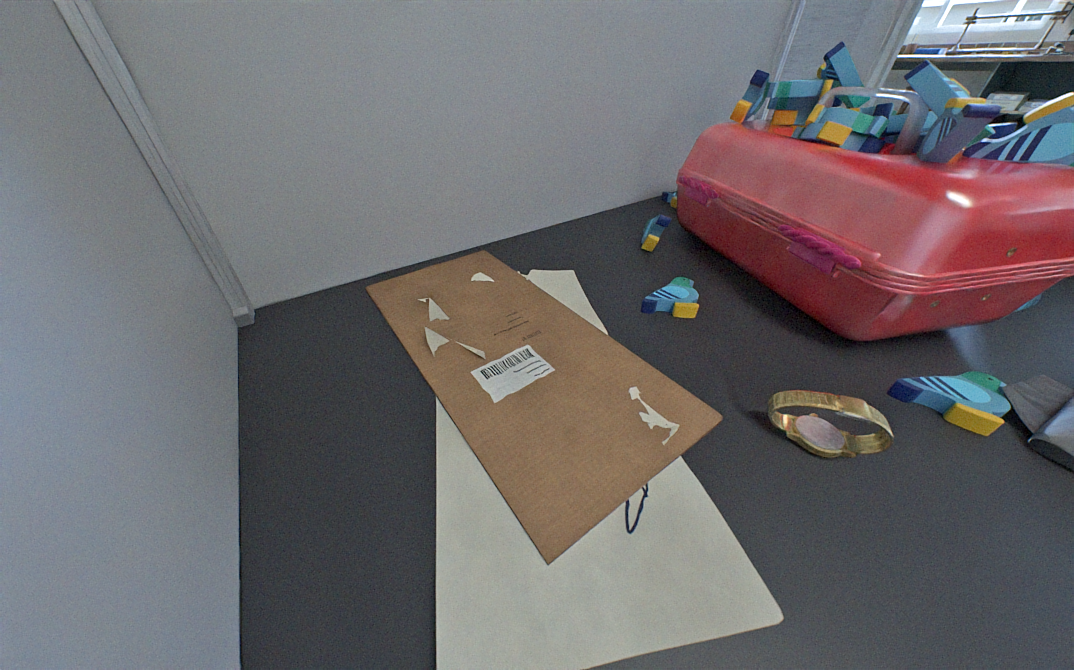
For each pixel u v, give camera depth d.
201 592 0.194
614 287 0.520
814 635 0.208
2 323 0.138
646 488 0.279
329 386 0.375
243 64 0.376
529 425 0.325
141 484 0.180
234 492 0.277
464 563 0.240
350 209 0.500
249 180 0.425
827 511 0.263
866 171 0.358
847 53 0.447
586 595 0.225
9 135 0.181
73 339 0.171
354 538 0.255
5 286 0.146
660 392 0.353
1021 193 0.299
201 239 0.415
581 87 0.599
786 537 0.250
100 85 0.319
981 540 0.246
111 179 0.272
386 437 0.323
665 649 0.204
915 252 0.318
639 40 0.615
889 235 0.332
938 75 0.350
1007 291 0.353
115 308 0.214
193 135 0.382
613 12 0.565
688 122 0.778
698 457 0.300
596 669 0.198
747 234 0.488
